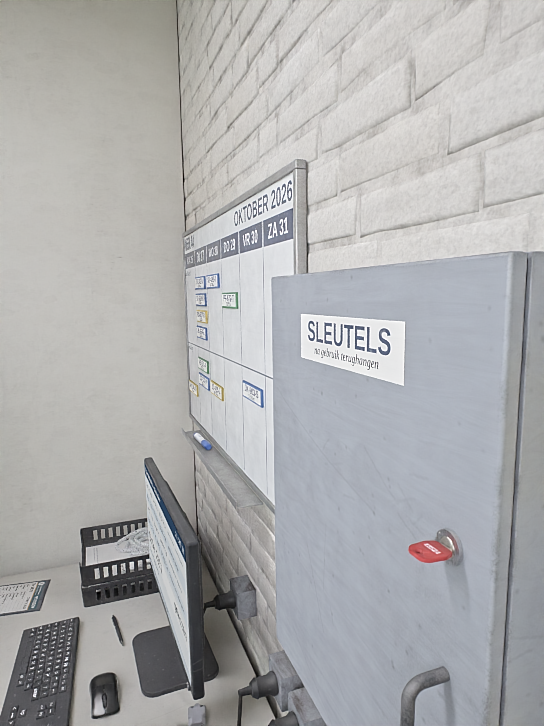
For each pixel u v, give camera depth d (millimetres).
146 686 1117
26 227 1530
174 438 1777
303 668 637
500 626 323
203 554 1770
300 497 609
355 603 492
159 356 1721
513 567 320
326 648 565
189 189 1590
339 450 503
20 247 1531
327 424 525
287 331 613
